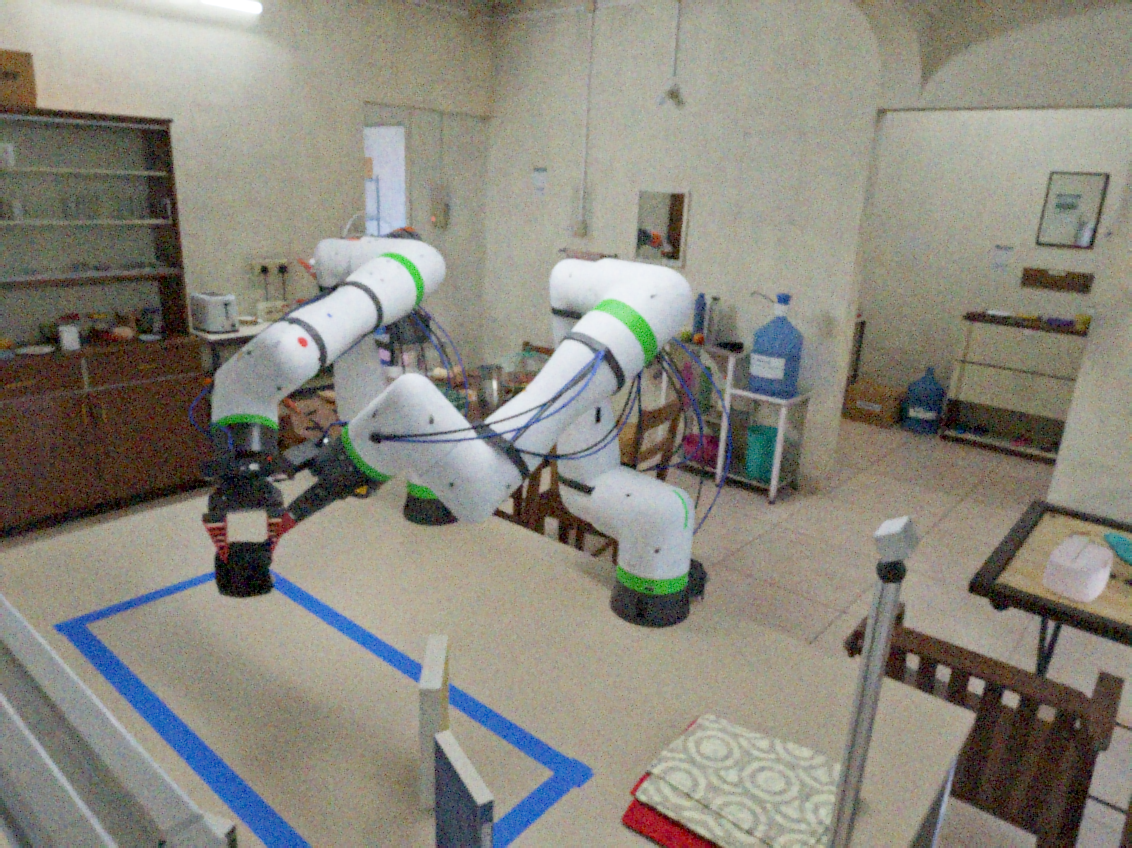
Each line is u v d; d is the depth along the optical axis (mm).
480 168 5799
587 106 5044
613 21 4804
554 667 1305
